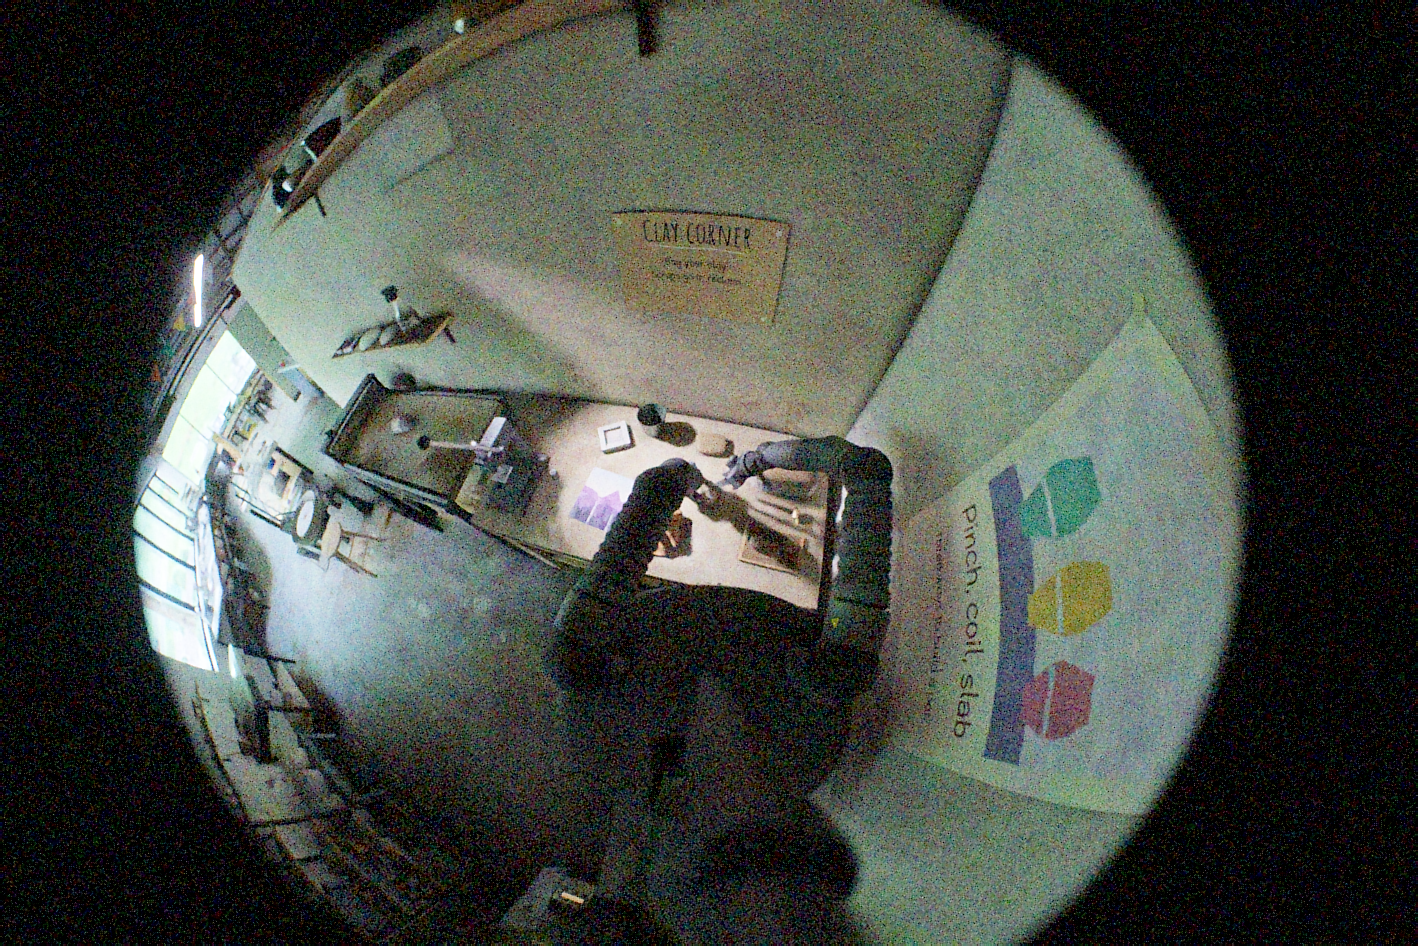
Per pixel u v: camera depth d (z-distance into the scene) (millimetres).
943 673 368
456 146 342
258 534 1872
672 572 1008
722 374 1027
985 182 246
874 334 726
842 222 489
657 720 473
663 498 536
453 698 1455
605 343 997
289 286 575
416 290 798
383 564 1802
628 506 523
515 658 1590
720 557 1025
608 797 412
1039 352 252
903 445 684
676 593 570
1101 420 157
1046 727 148
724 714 182
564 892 640
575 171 469
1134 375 97
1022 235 218
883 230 470
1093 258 103
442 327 895
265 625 1392
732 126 351
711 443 1163
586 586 430
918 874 172
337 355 958
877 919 152
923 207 382
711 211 544
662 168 460
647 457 1181
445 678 1504
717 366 999
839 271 602
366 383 1221
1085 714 106
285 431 2666
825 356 849
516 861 991
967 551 397
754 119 328
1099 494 162
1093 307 134
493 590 1755
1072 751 97
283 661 1169
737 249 617
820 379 934
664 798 288
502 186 486
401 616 1649
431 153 334
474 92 211
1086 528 177
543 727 1429
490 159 405
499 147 379
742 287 711
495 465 963
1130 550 111
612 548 470
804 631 528
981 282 359
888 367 808
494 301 863
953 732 291
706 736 146
